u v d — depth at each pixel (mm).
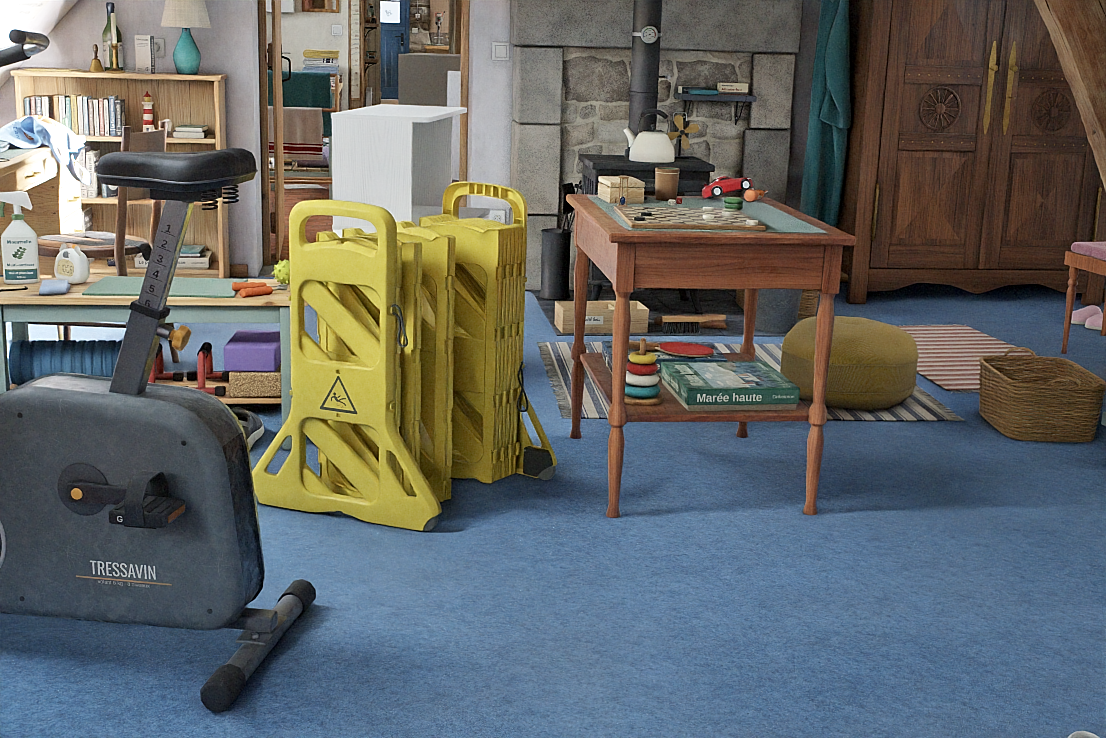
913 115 6343
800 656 2806
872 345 4599
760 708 2584
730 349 5477
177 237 2542
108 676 2628
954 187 6445
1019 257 6563
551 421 4422
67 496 2585
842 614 3016
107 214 6557
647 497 3731
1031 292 6973
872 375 4575
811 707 2594
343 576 3136
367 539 3365
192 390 2682
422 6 22130
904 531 3536
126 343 2600
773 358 5347
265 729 2451
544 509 3613
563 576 3176
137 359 2605
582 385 4207
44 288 3854
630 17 6324
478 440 3792
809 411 3577
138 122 6472
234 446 2652
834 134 6497
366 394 3388
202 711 2507
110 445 2578
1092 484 3961
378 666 2704
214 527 2589
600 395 4728
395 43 22227
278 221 7087
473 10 6601
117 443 2575
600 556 3304
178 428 2553
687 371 3751
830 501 3746
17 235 3973
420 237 3493
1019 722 2562
